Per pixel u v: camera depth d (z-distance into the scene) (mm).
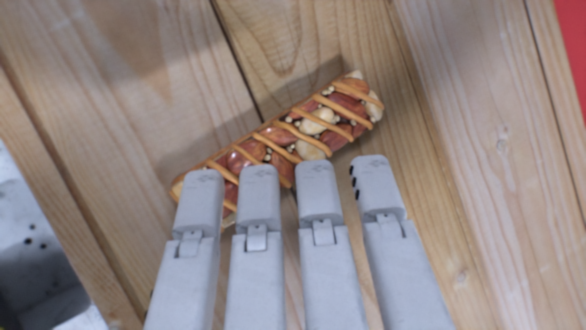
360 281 251
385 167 151
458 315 279
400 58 250
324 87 229
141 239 207
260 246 129
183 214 139
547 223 301
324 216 137
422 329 101
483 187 278
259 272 118
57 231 194
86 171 196
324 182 147
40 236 723
